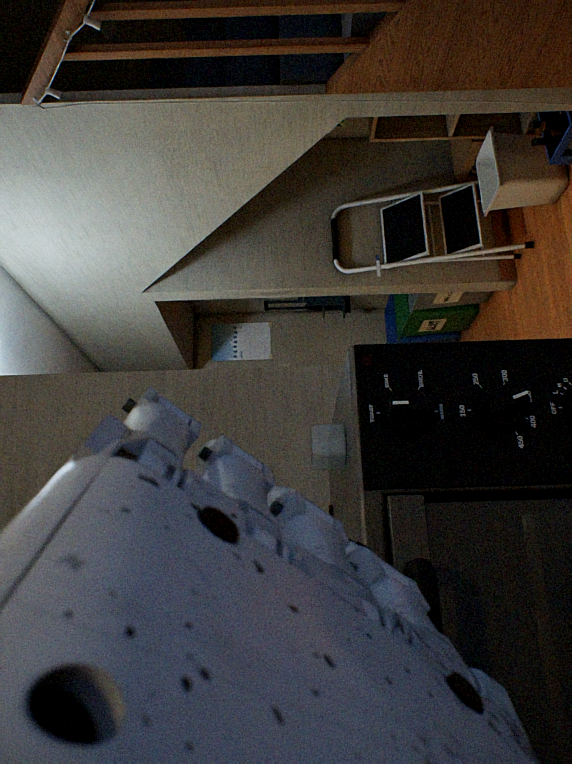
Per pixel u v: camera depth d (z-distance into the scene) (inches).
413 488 15.29
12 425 32.22
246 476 4.77
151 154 81.75
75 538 2.15
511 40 65.75
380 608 4.00
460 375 16.23
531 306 114.56
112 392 32.72
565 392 16.04
